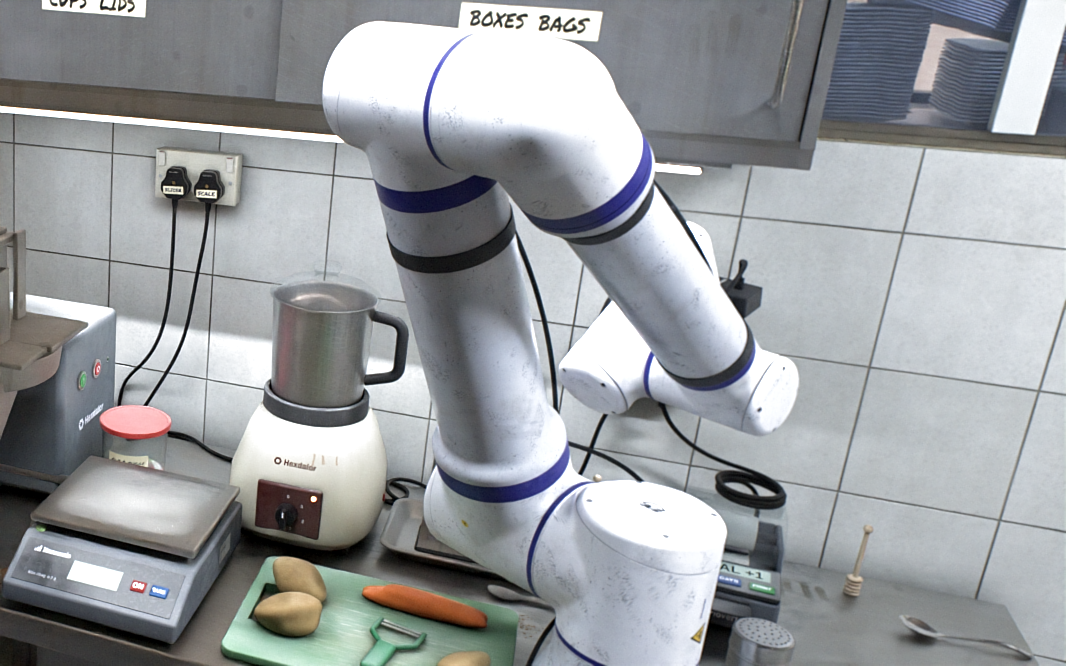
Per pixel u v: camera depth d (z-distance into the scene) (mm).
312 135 1650
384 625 1556
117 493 1701
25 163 2135
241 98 1645
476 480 1365
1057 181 1508
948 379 1623
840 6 1321
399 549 1725
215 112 1665
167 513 1646
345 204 1908
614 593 1283
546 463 1346
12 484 1910
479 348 1262
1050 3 1465
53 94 1764
